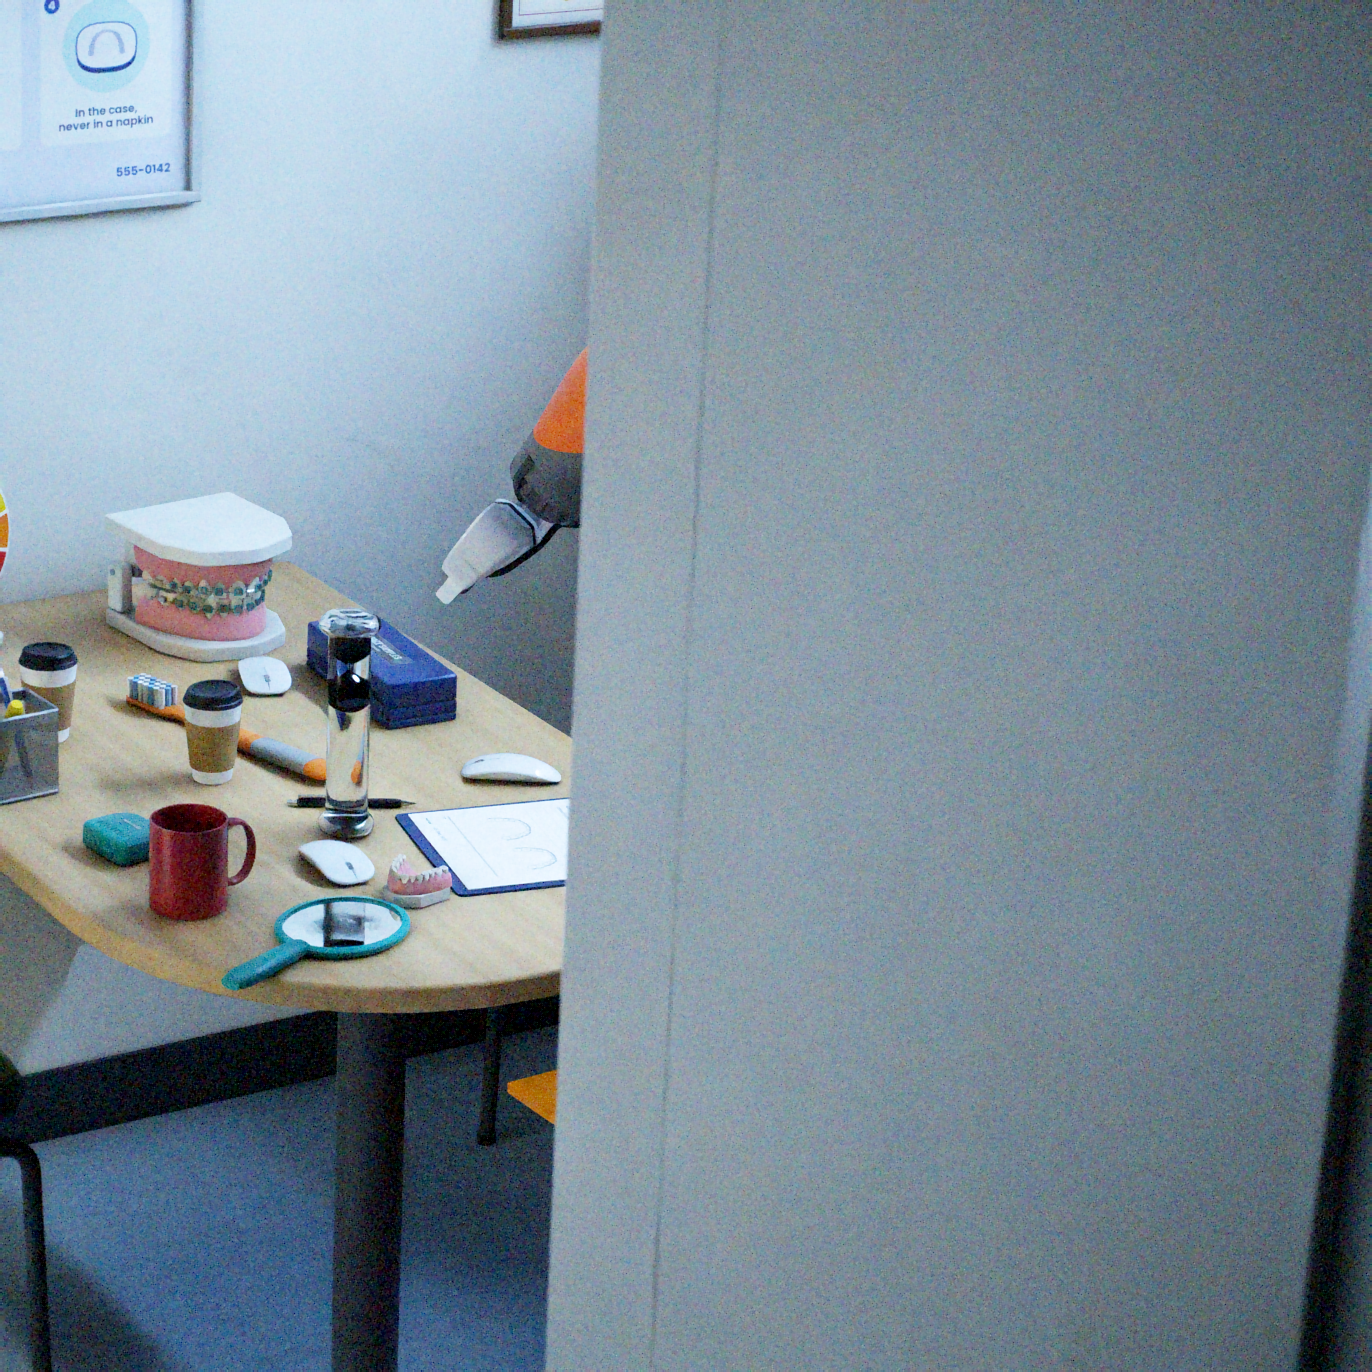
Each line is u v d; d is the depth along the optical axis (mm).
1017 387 1977
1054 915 2017
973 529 2025
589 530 2336
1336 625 1808
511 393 5372
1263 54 1791
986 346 1993
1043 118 1929
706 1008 2307
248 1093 5490
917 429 2052
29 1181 4415
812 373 2123
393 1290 4555
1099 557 1943
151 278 5025
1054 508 1967
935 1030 2119
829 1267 2239
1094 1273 2033
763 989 2253
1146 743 1935
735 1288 2327
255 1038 5468
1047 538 1975
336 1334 4572
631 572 2304
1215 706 1887
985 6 1953
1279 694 1848
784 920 2225
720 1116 2312
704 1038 2314
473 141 5217
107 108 4912
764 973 2250
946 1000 2106
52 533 5062
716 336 2194
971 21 1964
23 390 4977
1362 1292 1861
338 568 5311
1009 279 1970
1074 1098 2026
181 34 4935
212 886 4182
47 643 4624
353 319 5203
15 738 4431
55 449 5027
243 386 5146
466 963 4119
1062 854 2004
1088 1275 2038
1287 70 1780
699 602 2248
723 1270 2335
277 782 4548
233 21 4974
